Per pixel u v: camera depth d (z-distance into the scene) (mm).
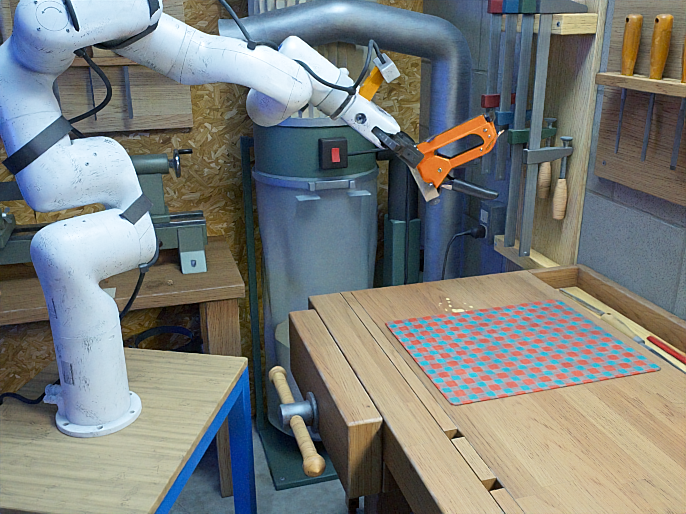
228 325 1875
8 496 883
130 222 988
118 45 975
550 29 1337
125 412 1045
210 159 2118
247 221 2088
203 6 1967
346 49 1739
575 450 854
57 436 1007
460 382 1007
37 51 887
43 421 1044
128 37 963
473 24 1845
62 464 945
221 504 2033
